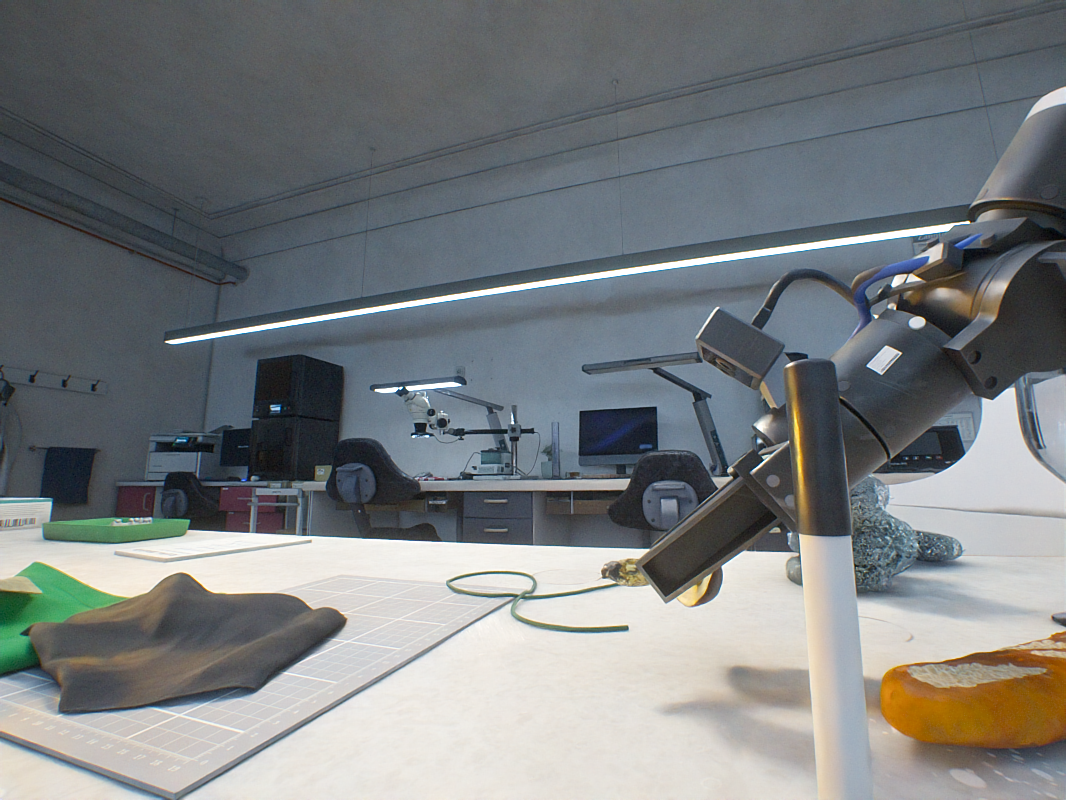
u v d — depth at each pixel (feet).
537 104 9.708
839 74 8.960
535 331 11.374
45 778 0.510
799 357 8.088
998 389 0.661
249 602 1.038
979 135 8.983
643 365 8.311
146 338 13.097
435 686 0.759
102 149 10.591
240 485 10.671
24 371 10.523
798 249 7.653
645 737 0.600
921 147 9.288
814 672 0.369
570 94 9.457
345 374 13.015
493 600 1.269
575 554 2.063
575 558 1.962
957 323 0.699
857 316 9.206
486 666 0.841
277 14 7.598
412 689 0.748
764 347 0.789
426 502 8.062
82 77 8.639
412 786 0.506
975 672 0.583
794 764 0.532
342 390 12.962
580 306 11.106
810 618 0.376
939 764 0.520
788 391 0.408
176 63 8.436
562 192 11.736
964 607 1.115
